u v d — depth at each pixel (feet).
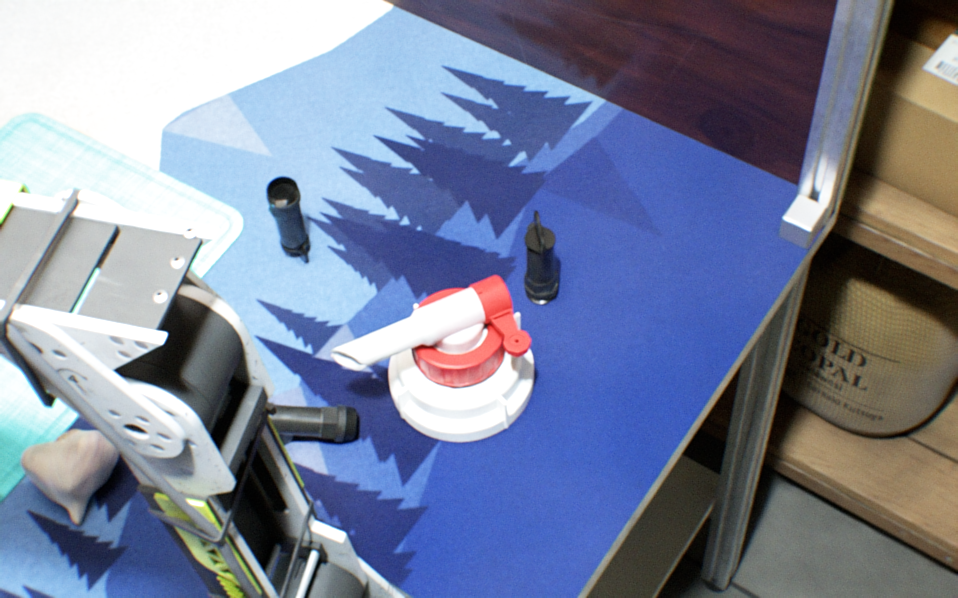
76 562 3.270
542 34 4.032
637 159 3.926
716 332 3.554
